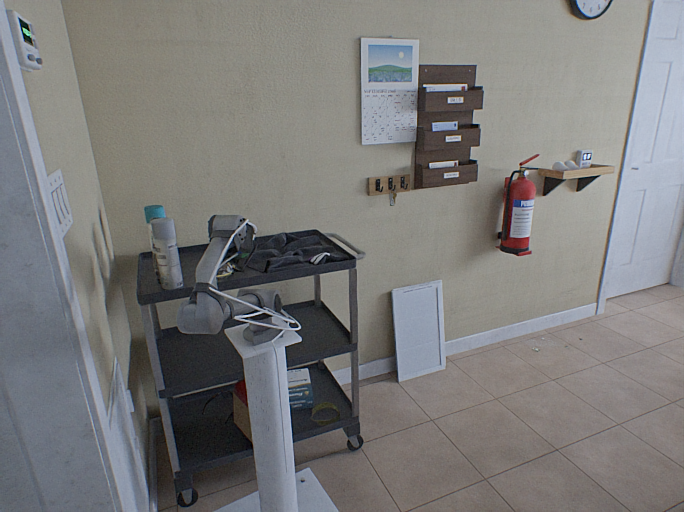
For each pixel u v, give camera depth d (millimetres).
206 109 1691
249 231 1067
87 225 1250
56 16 1305
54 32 1231
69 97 1299
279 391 1209
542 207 2527
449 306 2477
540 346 2642
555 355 2546
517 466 1786
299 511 1601
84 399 906
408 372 2362
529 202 2249
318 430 1742
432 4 1915
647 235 3181
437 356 2422
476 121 2181
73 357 873
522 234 2301
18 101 725
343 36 1809
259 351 1181
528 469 1771
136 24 1525
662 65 2741
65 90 1253
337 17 1777
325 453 1879
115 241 1706
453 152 2168
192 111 1674
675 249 3362
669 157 3027
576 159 2512
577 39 2270
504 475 1746
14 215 765
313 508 1611
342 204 2033
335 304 2180
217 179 1784
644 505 1602
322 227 2028
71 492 955
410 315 2320
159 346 1759
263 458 1347
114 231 1694
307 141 1881
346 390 2287
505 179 2356
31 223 778
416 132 2055
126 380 1501
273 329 1231
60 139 1078
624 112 2554
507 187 2251
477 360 2518
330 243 1816
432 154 2126
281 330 1235
